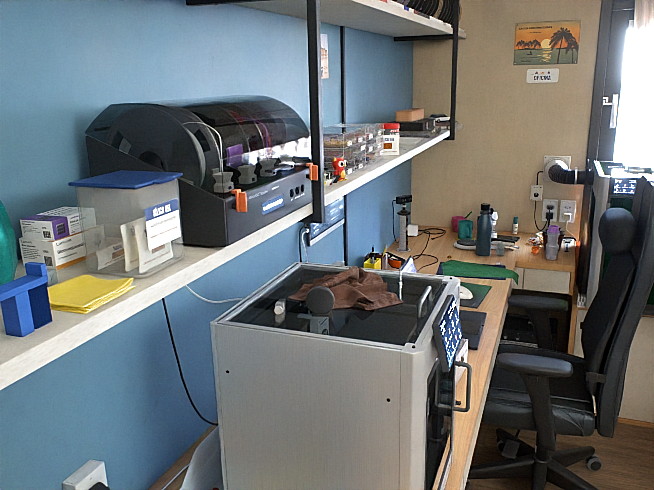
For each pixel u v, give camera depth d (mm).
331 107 2203
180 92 1324
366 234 2749
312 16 1218
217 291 1539
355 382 981
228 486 1147
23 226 895
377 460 1006
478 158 3347
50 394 1038
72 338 684
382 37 2744
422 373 945
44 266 681
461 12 3129
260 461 1101
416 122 2607
